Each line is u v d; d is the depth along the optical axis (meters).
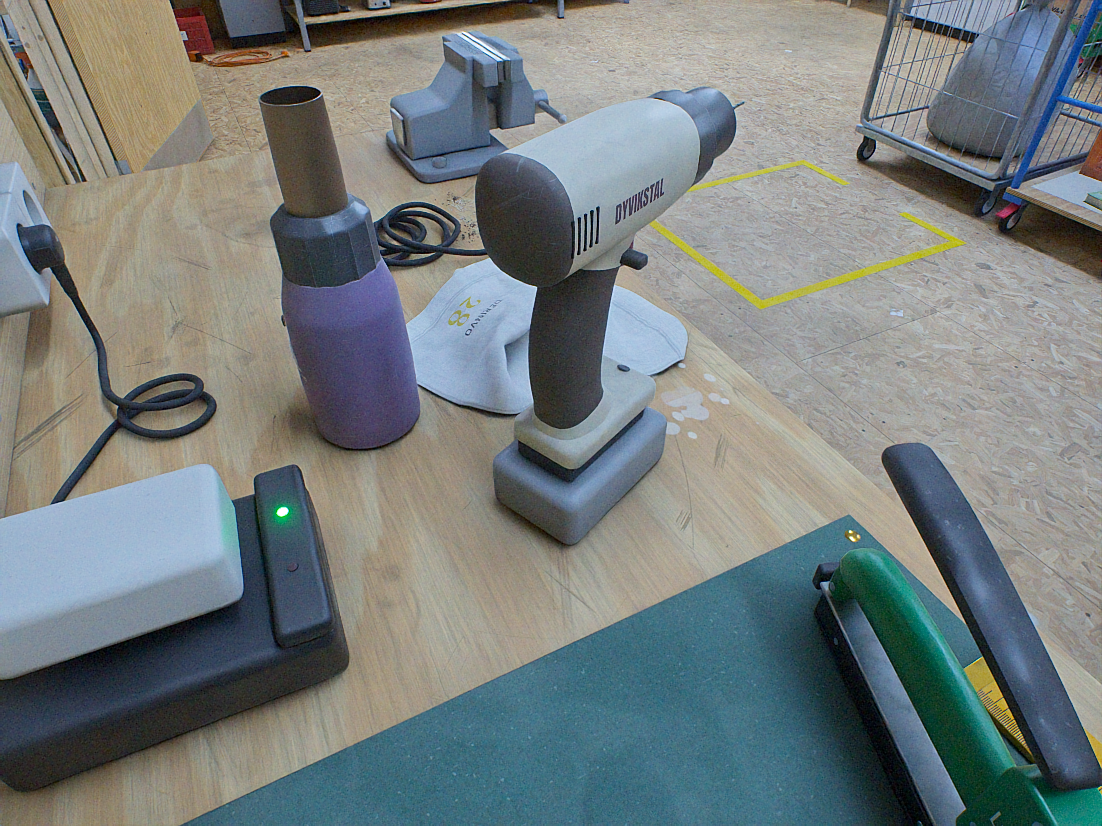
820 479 0.484
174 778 0.341
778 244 2.573
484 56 0.830
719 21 5.070
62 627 0.308
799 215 2.746
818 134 3.389
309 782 0.334
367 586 0.422
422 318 0.631
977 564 0.272
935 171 3.049
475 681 0.376
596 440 0.418
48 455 0.509
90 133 2.463
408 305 0.654
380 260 0.449
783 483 0.482
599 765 0.339
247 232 0.767
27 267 0.526
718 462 0.498
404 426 0.512
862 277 2.393
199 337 0.619
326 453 0.508
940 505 0.289
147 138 2.715
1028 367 2.013
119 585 0.309
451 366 0.577
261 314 0.645
